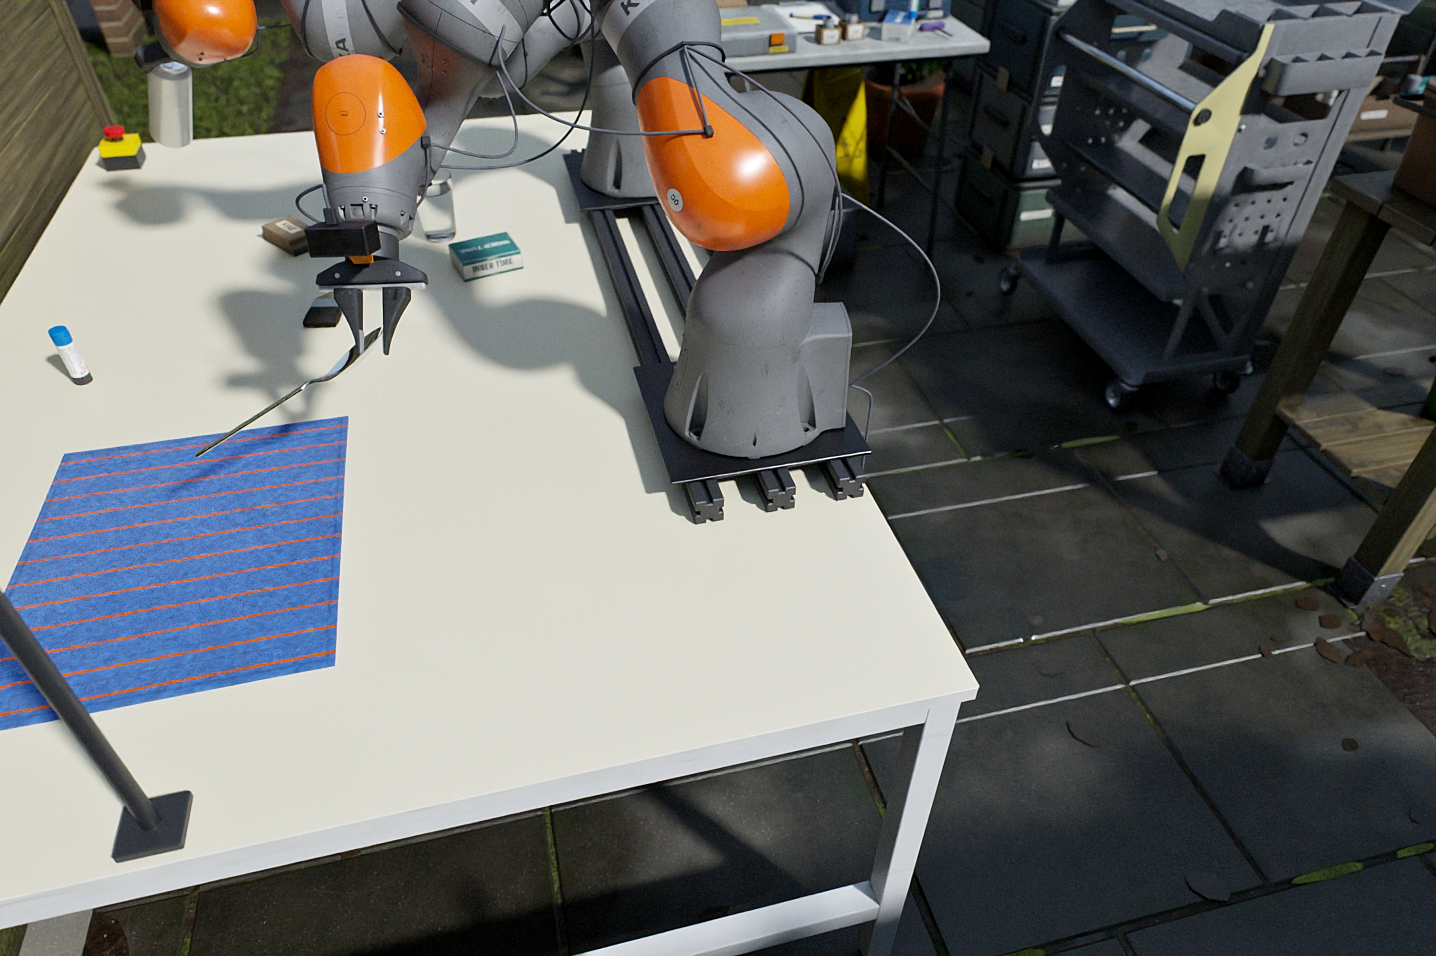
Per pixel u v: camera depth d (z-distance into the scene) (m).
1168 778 1.848
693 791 1.814
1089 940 1.617
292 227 1.856
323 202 2.017
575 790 1.034
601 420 1.457
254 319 1.663
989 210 3.480
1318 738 1.921
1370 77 2.159
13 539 1.249
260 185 2.076
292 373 1.541
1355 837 1.761
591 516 1.294
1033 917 1.641
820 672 1.100
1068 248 3.181
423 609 1.165
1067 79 2.750
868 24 3.047
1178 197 2.641
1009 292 3.205
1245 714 1.962
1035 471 2.540
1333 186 2.042
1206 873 1.700
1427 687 2.022
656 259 1.847
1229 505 2.447
